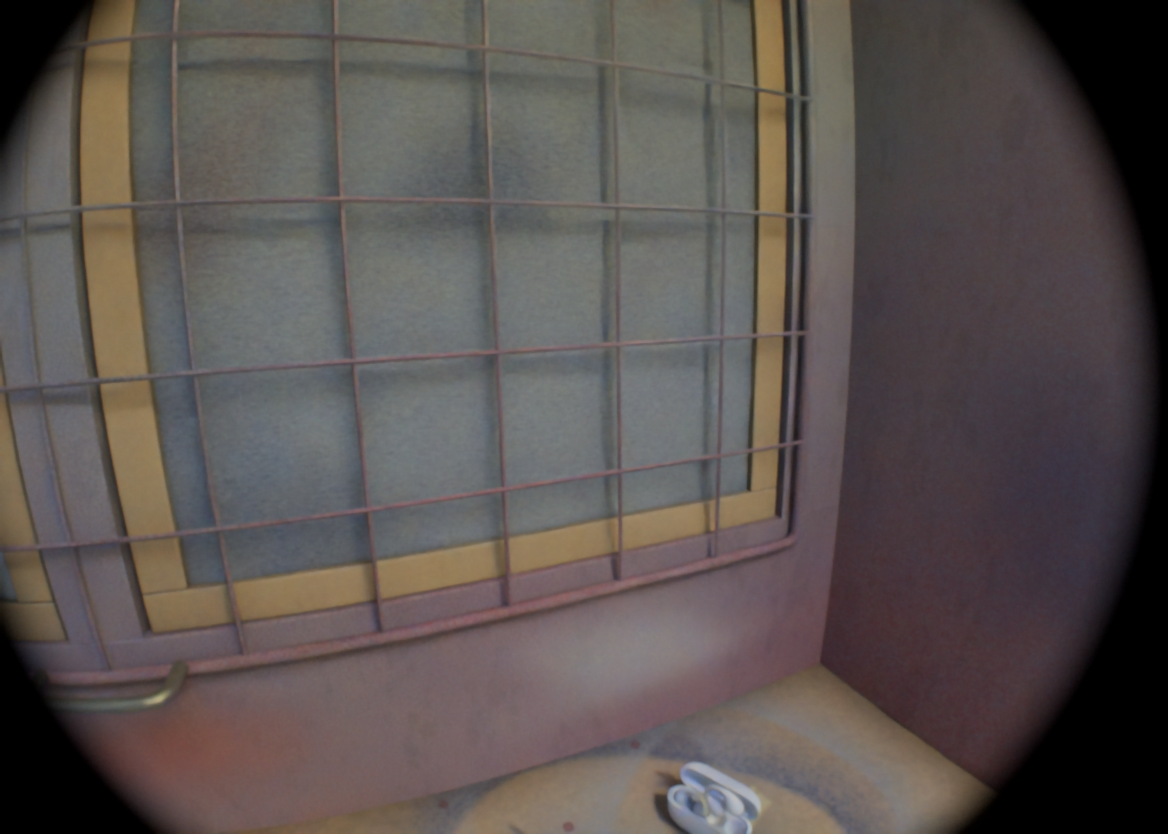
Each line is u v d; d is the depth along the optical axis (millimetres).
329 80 302
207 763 327
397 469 354
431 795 391
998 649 348
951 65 347
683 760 420
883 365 441
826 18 414
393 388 345
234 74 284
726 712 472
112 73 257
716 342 430
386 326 337
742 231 423
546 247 365
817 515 490
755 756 418
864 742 418
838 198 443
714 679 476
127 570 298
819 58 416
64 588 282
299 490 334
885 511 448
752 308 438
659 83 377
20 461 265
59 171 252
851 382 475
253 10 281
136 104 270
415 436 355
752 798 337
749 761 413
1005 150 322
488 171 329
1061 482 308
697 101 392
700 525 447
